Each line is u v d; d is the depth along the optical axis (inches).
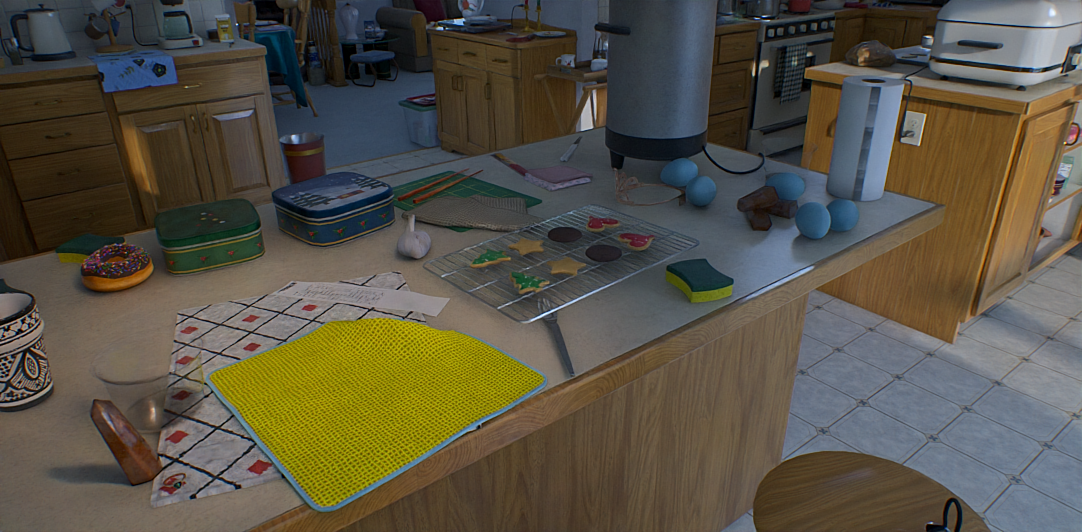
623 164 65.18
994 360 98.60
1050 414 87.55
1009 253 100.21
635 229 49.39
